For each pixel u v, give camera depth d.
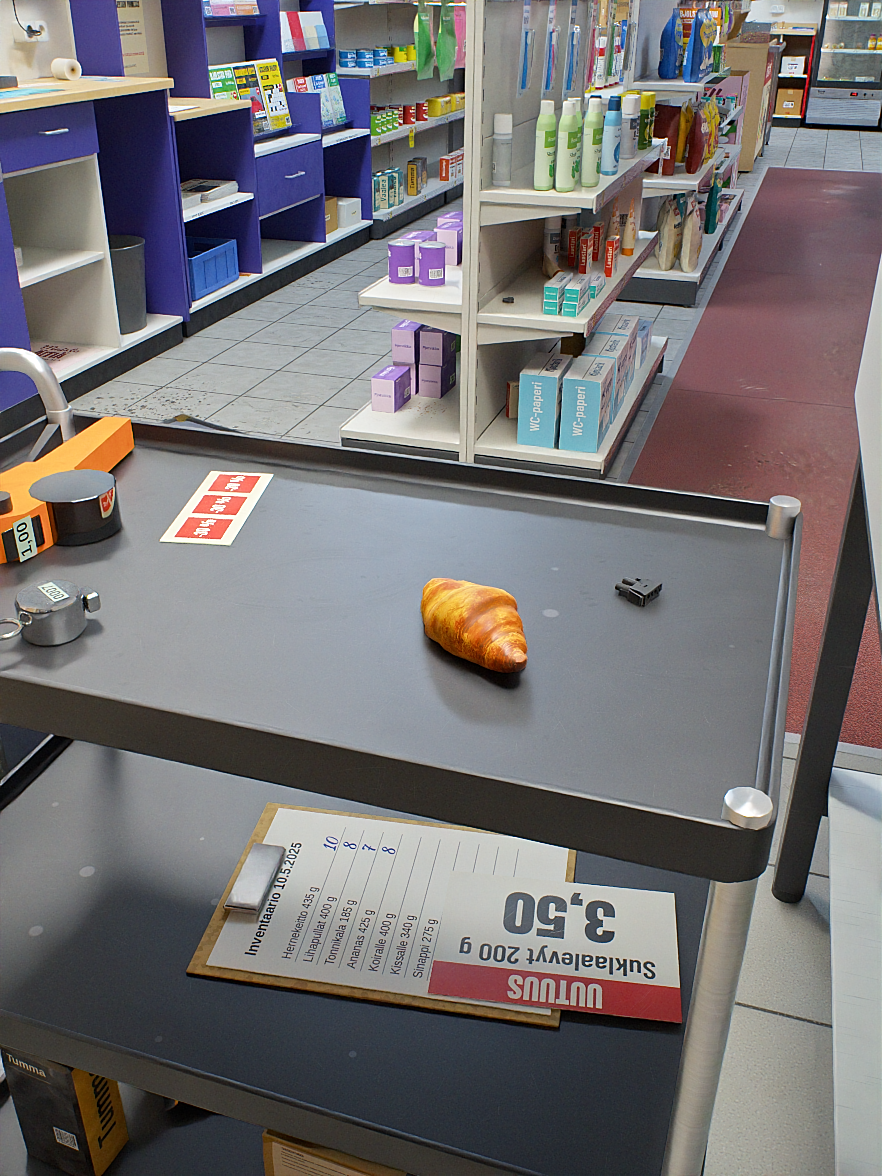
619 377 3.139
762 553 0.903
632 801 0.592
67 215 3.718
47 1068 1.056
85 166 3.614
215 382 3.902
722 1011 0.640
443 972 0.943
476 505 0.982
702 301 4.956
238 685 0.727
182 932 0.987
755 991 1.548
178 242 4.126
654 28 4.847
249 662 0.752
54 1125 1.101
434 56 2.777
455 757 0.661
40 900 1.020
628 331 3.278
